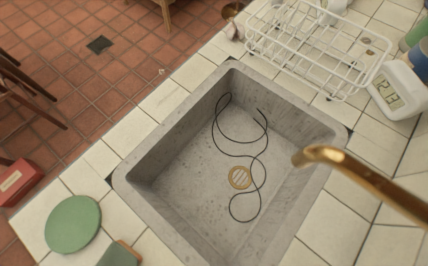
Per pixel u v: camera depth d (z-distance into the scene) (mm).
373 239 384
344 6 581
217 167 629
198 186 606
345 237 405
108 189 448
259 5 698
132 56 1777
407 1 701
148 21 1961
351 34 638
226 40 631
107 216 425
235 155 645
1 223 1232
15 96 1130
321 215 422
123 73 1700
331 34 638
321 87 527
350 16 672
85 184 453
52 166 1376
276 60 597
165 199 589
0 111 1557
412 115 474
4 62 1179
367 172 211
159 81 1663
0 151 1423
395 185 205
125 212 428
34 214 427
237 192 598
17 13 2023
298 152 271
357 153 477
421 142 446
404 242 325
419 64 489
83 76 1691
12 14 2018
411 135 497
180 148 632
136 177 508
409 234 327
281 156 642
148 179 574
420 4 694
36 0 2105
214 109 674
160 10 2025
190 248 397
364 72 575
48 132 1481
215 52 611
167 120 515
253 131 678
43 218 424
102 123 1508
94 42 1852
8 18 1994
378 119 514
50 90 1635
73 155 1407
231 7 2009
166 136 511
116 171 462
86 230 402
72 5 2067
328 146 233
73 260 393
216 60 598
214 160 638
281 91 548
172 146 575
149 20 1966
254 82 572
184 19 1968
